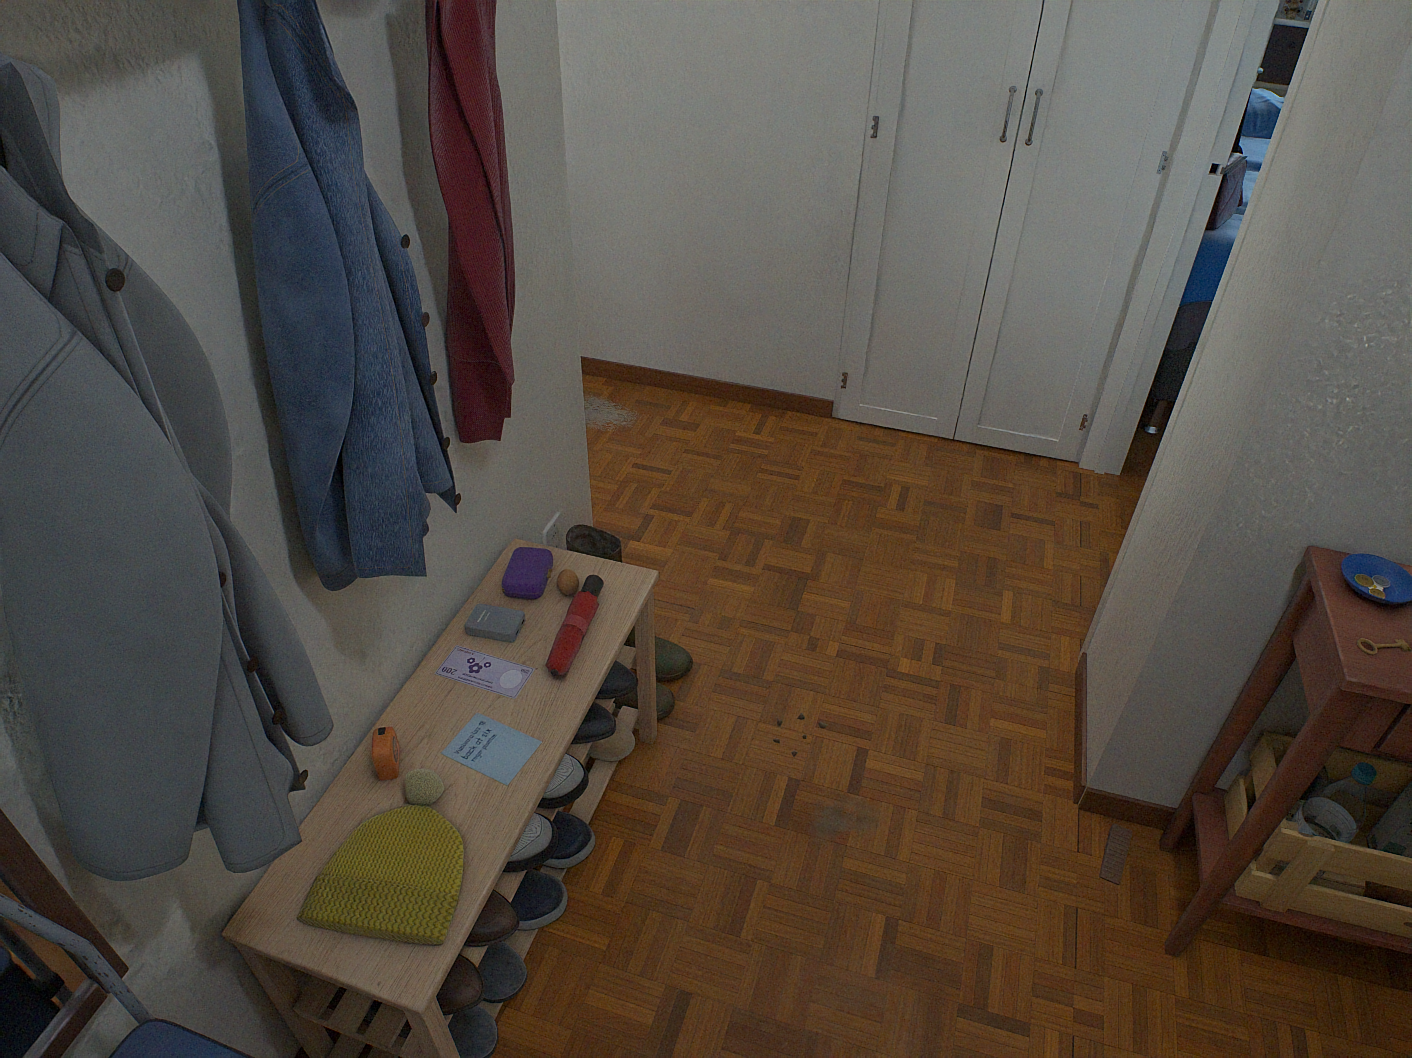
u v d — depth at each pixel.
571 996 1.660
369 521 1.179
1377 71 1.124
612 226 3.023
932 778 2.046
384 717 1.524
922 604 2.482
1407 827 1.564
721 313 3.093
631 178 2.902
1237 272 1.609
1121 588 2.033
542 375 1.910
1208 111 2.279
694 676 2.271
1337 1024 1.619
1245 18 2.127
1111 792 1.938
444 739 1.492
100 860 0.929
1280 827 1.487
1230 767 1.796
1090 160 2.455
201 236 0.991
